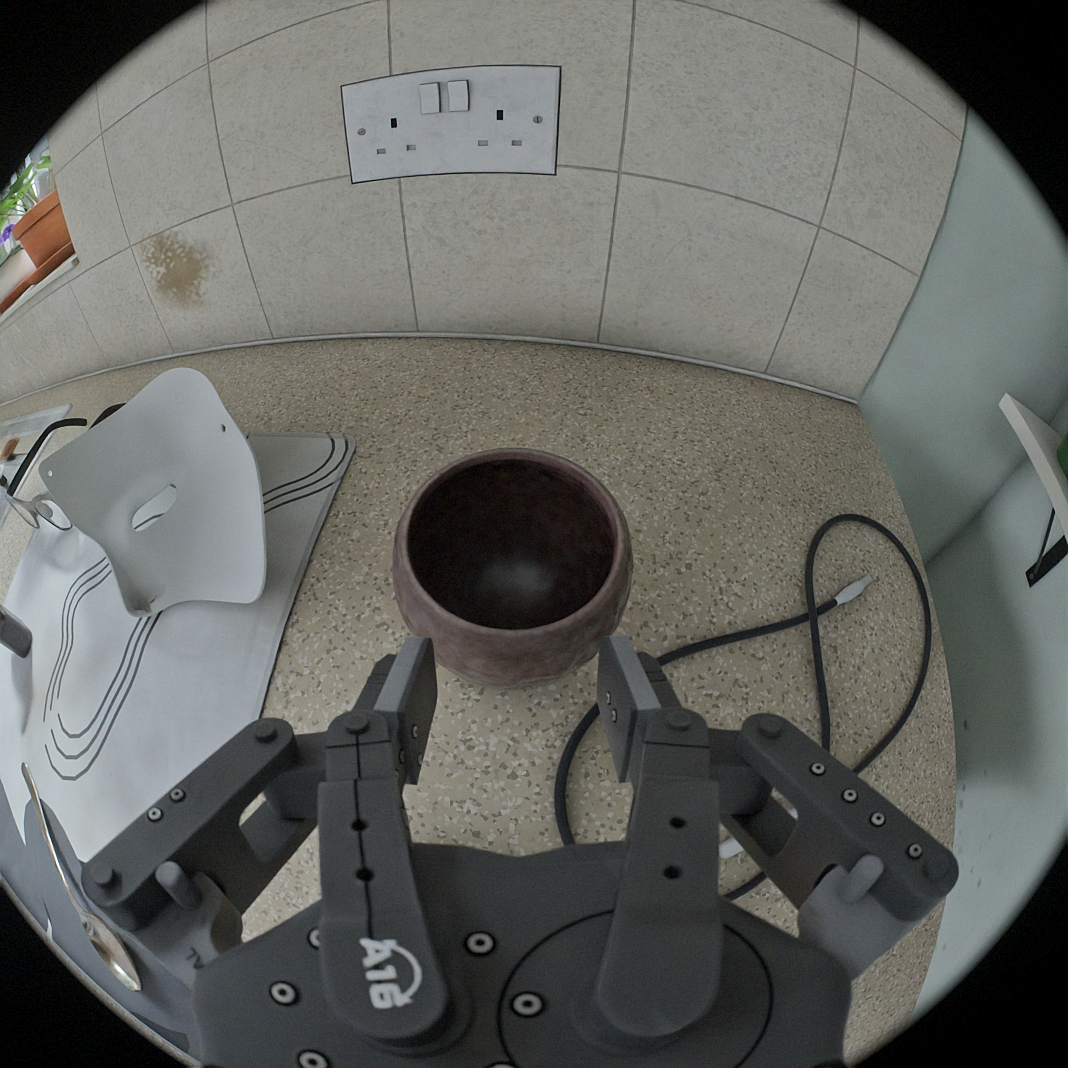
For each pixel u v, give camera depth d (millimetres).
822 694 197
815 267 248
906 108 96
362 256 297
